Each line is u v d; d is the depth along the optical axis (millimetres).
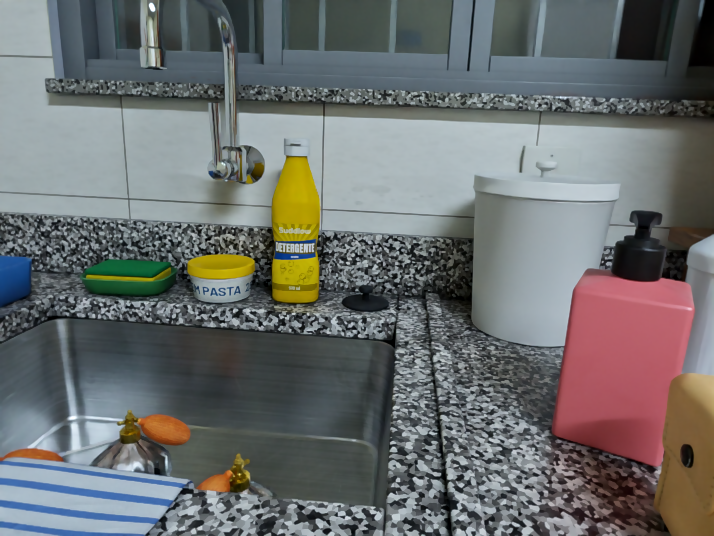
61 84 716
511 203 550
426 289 745
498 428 414
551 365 536
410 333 608
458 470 347
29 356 648
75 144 759
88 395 710
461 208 731
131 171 762
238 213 763
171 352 688
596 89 696
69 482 321
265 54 733
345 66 727
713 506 246
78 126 752
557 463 372
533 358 552
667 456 313
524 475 357
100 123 748
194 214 770
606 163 698
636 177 699
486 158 711
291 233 668
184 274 774
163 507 305
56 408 694
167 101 731
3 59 737
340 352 667
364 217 747
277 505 319
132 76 748
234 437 686
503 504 328
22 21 721
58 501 306
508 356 554
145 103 735
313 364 673
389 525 306
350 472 624
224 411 696
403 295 753
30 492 311
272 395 686
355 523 307
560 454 383
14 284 647
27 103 750
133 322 687
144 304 677
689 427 280
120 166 761
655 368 356
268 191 750
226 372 686
